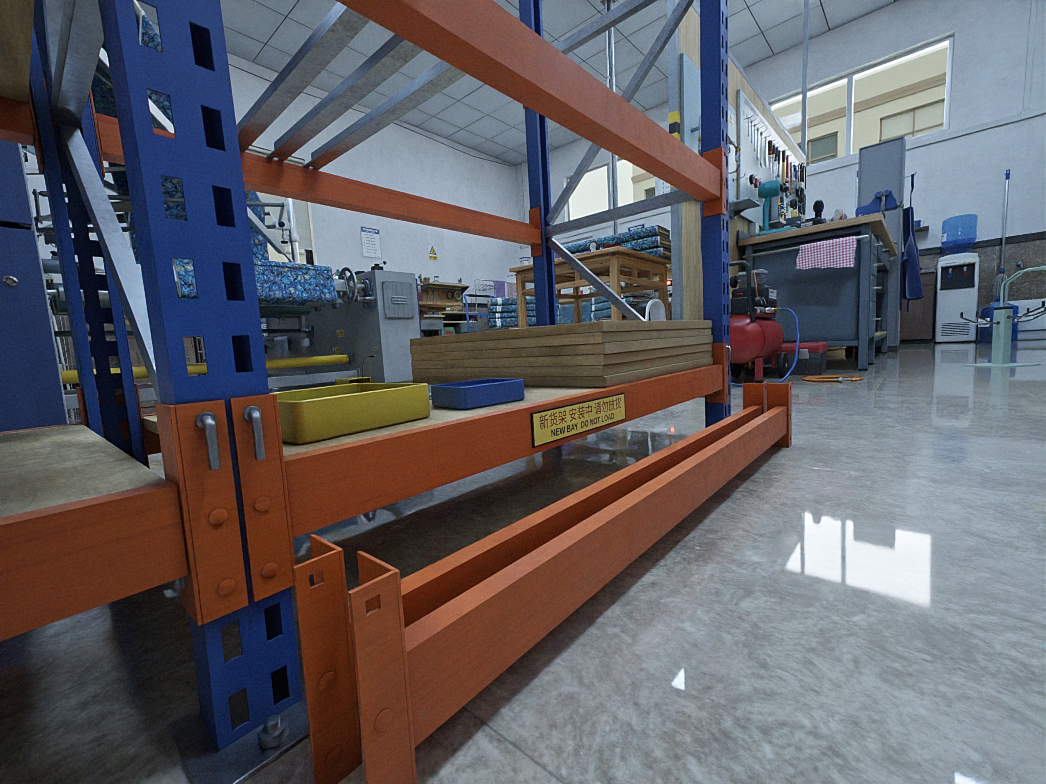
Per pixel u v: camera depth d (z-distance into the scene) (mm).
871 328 2686
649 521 501
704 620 426
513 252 9134
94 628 478
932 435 1059
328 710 282
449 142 7851
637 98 6881
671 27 1104
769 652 380
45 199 4303
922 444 988
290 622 345
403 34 449
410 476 423
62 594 255
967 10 4892
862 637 393
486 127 7483
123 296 465
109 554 268
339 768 288
